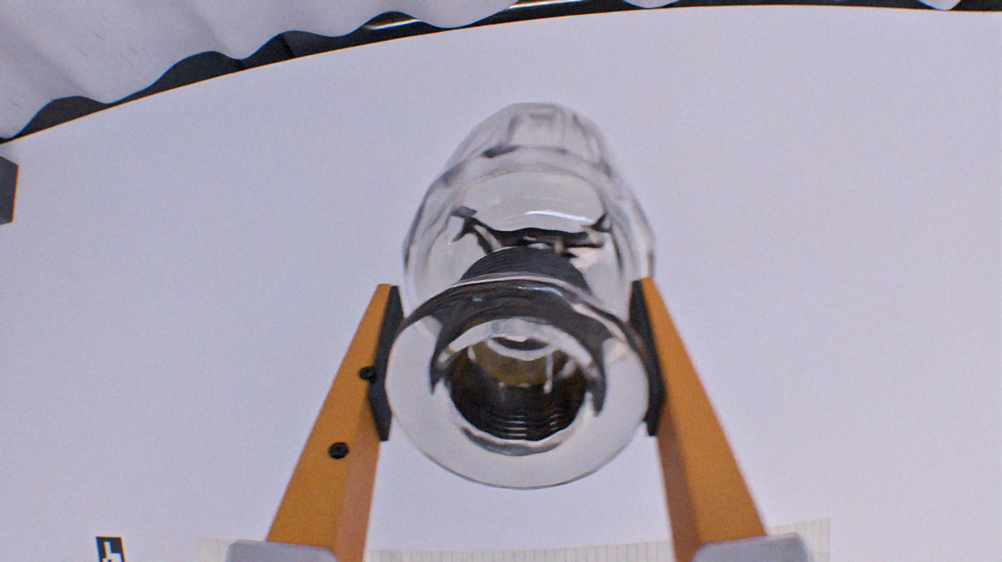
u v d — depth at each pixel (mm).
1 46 451
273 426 491
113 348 507
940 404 480
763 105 542
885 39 559
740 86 547
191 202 534
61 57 461
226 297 514
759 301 505
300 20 548
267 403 495
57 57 459
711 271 511
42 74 511
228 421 492
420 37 562
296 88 555
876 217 518
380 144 540
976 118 540
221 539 470
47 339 509
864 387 487
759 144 534
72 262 525
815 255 512
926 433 475
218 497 478
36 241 531
